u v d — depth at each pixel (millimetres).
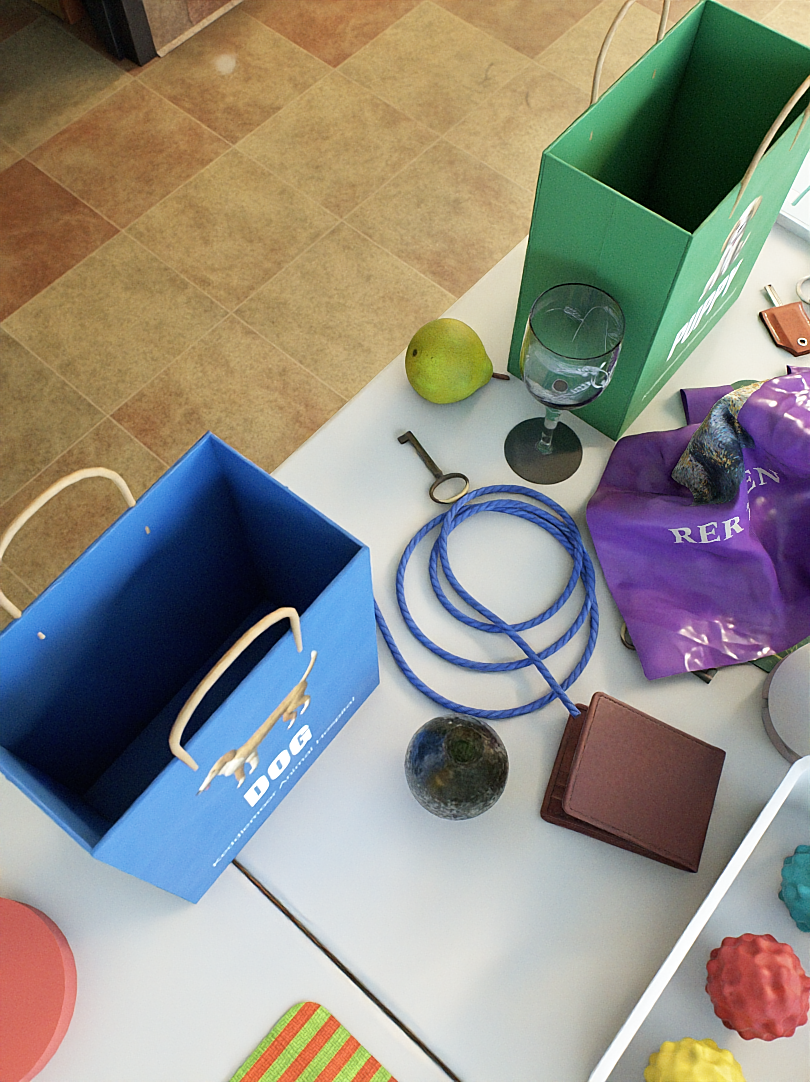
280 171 1944
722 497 717
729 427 703
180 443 1672
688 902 654
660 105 742
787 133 630
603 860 665
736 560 731
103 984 632
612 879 660
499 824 676
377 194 1918
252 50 2097
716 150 773
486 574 757
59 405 1705
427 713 710
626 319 687
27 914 627
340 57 2087
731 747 699
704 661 713
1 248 1858
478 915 650
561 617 742
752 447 727
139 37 2020
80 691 584
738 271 791
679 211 843
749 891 655
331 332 1773
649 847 640
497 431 813
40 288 1817
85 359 1747
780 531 759
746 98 722
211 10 2132
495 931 646
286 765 632
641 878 660
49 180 1934
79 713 600
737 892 655
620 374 738
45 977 611
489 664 720
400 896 655
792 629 731
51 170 1945
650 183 841
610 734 656
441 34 2119
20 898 655
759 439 683
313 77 2061
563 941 643
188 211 1899
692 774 667
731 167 775
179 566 594
